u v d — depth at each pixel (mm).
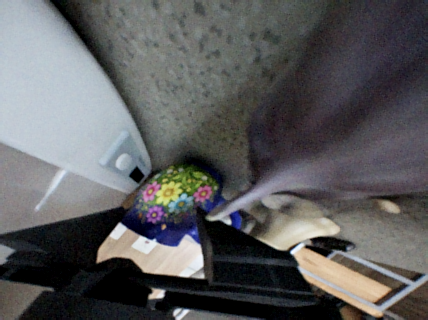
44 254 79
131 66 72
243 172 117
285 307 51
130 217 146
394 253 120
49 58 60
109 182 145
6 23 50
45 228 78
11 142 70
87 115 81
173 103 82
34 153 78
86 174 112
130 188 209
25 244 71
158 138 137
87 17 60
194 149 122
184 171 130
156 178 139
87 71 70
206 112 76
